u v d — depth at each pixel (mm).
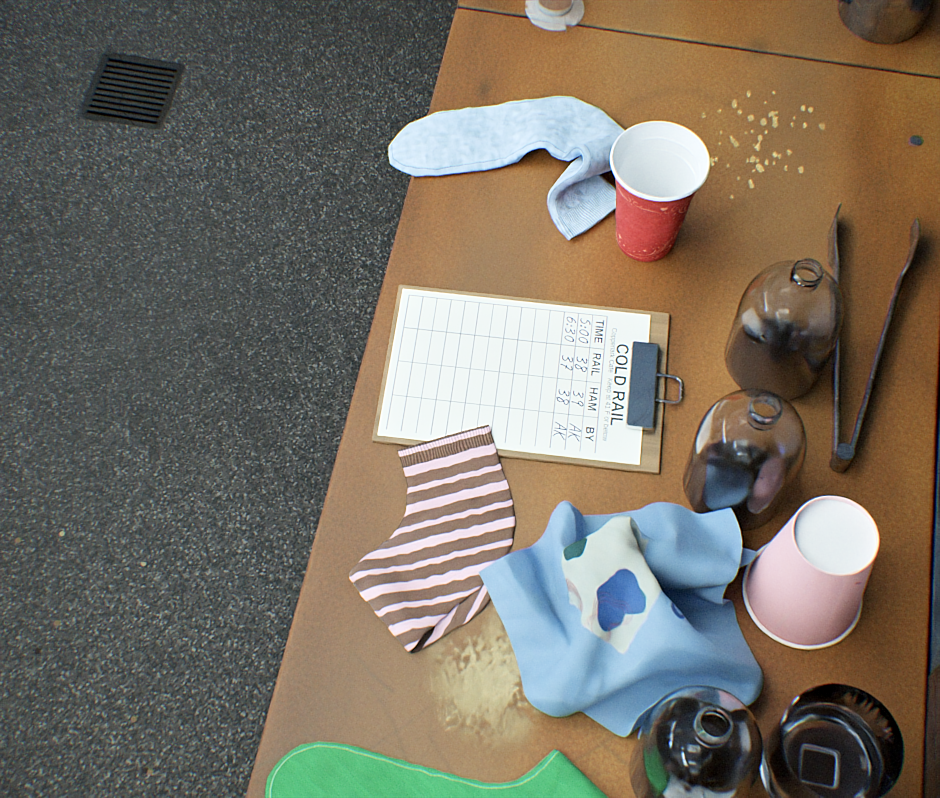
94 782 1853
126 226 2284
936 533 1083
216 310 2208
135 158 2351
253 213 2299
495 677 1024
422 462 1105
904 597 1058
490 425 1119
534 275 1195
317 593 1055
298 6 2518
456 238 1212
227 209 2302
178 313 2205
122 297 2218
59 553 2009
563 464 1109
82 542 2017
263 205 2307
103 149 2359
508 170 1248
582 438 1114
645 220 1139
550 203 1207
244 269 2246
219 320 2200
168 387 2141
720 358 1157
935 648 1039
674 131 1140
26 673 1924
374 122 2392
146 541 2019
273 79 2436
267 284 2233
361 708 1013
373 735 1004
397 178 2336
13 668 1927
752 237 1215
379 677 1024
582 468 1107
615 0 1347
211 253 2260
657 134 1145
